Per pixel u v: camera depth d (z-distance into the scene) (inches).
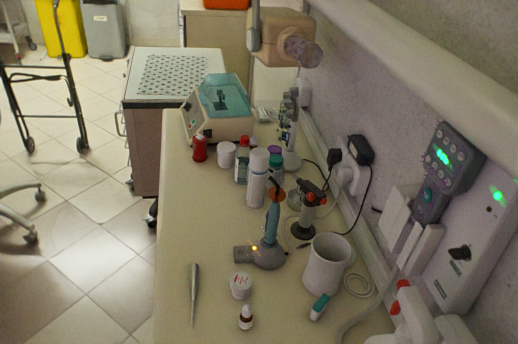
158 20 152.83
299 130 55.45
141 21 152.13
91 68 138.84
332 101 46.43
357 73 39.56
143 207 86.30
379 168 35.70
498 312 22.45
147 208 86.15
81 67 138.84
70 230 79.49
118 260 74.58
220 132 48.81
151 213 79.63
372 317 32.82
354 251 37.86
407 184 31.27
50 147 100.77
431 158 23.81
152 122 64.94
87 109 116.85
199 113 49.68
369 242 36.45
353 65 40.42
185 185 44.23
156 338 29.97
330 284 32.93
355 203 40.62
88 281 70.44
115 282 70.71
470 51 23.99
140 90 64.19
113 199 87.54
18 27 137.66
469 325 24.82
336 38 44.62
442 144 22.75
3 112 111.98
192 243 37.64
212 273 35.08
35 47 145.55
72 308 66.07
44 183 89.90
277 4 71.11
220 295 33.36
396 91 32.44
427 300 29.13
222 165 46.93
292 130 45.09
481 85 17.42
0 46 147.49
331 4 29.30
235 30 94.99
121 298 68.27
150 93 63.65
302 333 31.20
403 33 22.45
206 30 93.96
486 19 22.65
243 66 101.19
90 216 82.95
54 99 119.93
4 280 69.26
